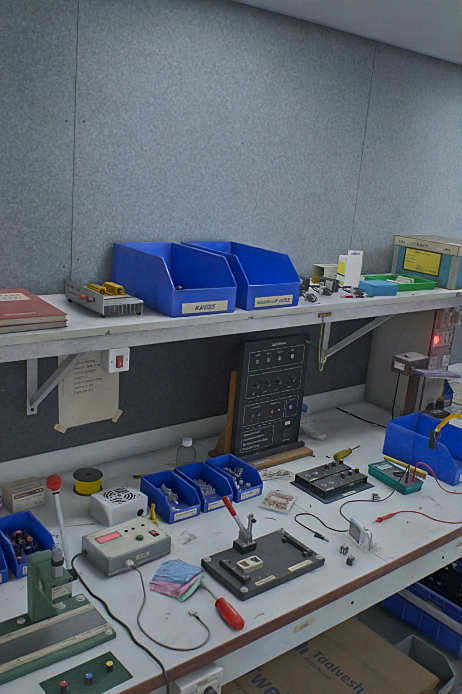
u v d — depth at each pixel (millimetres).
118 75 1881
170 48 1960
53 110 1793
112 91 1883
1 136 1725
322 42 2317
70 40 1769
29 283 1882
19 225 1820
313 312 2100
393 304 2351
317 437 2526
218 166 2182
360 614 2844
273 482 2171
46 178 1832
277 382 2258
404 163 2765
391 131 2663
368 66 2487
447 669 2453
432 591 2677
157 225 2097
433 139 2844
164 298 1797
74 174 1880
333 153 2493
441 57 2695
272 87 2233
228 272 1900
